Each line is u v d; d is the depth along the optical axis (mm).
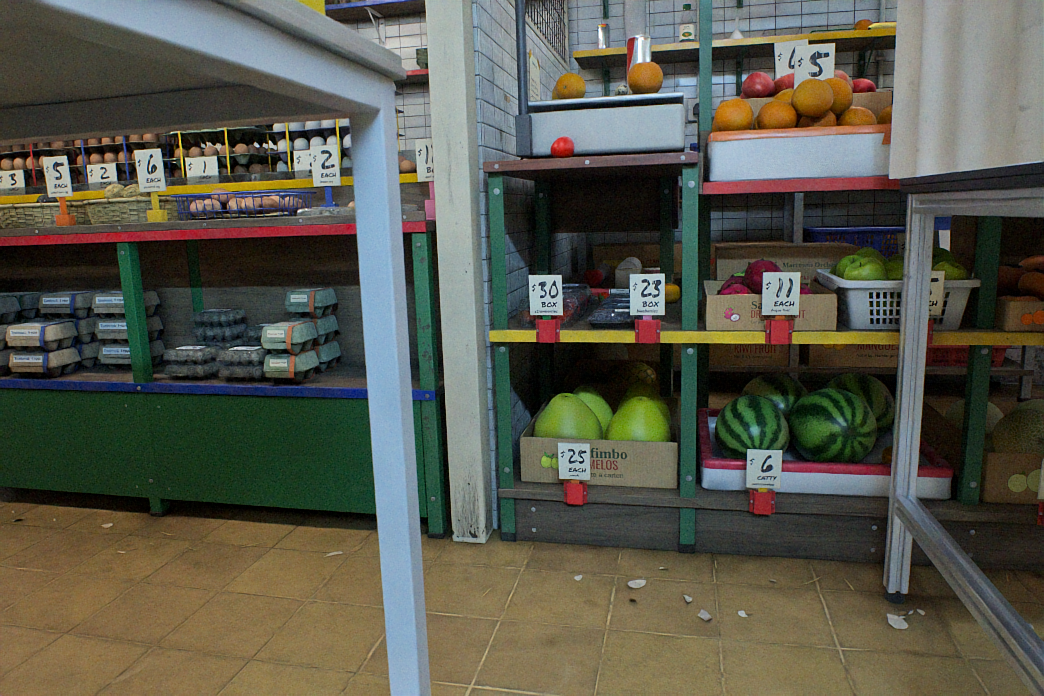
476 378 1596
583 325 1605
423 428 1659
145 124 737
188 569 1580
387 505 754
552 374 2174
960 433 1601
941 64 1042
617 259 2861
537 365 2209
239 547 1683
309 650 1269
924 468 1492
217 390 1762
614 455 1631
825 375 3060
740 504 1537
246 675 1201
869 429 1537
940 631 1253
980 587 1000
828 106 1419
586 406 1730
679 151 1556
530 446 1672
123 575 1559
